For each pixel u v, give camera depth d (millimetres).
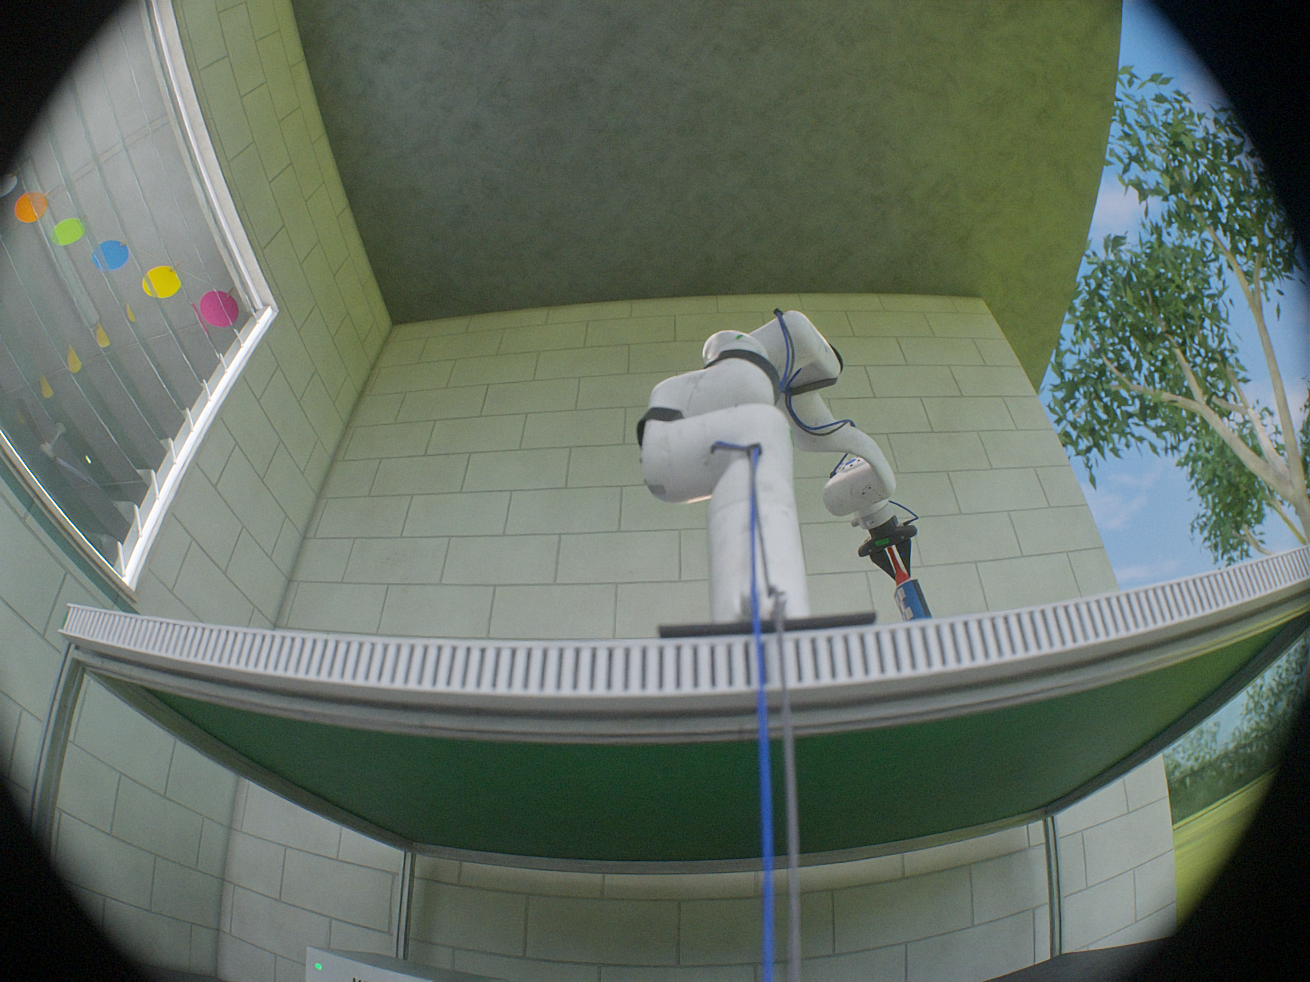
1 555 845
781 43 2057
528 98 2285
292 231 2180
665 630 516
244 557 1918
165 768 1326
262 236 1977
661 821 944
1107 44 1684
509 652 486
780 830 1045
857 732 587
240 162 1758
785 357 946
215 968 1176
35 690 889
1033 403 2408
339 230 2562
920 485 2201
